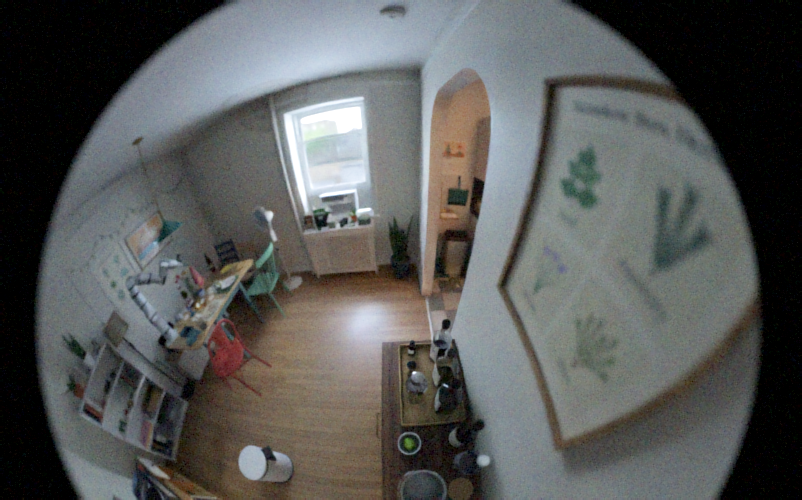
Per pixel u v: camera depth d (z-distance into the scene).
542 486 0.287
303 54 0.450
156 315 1.016
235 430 1.473
